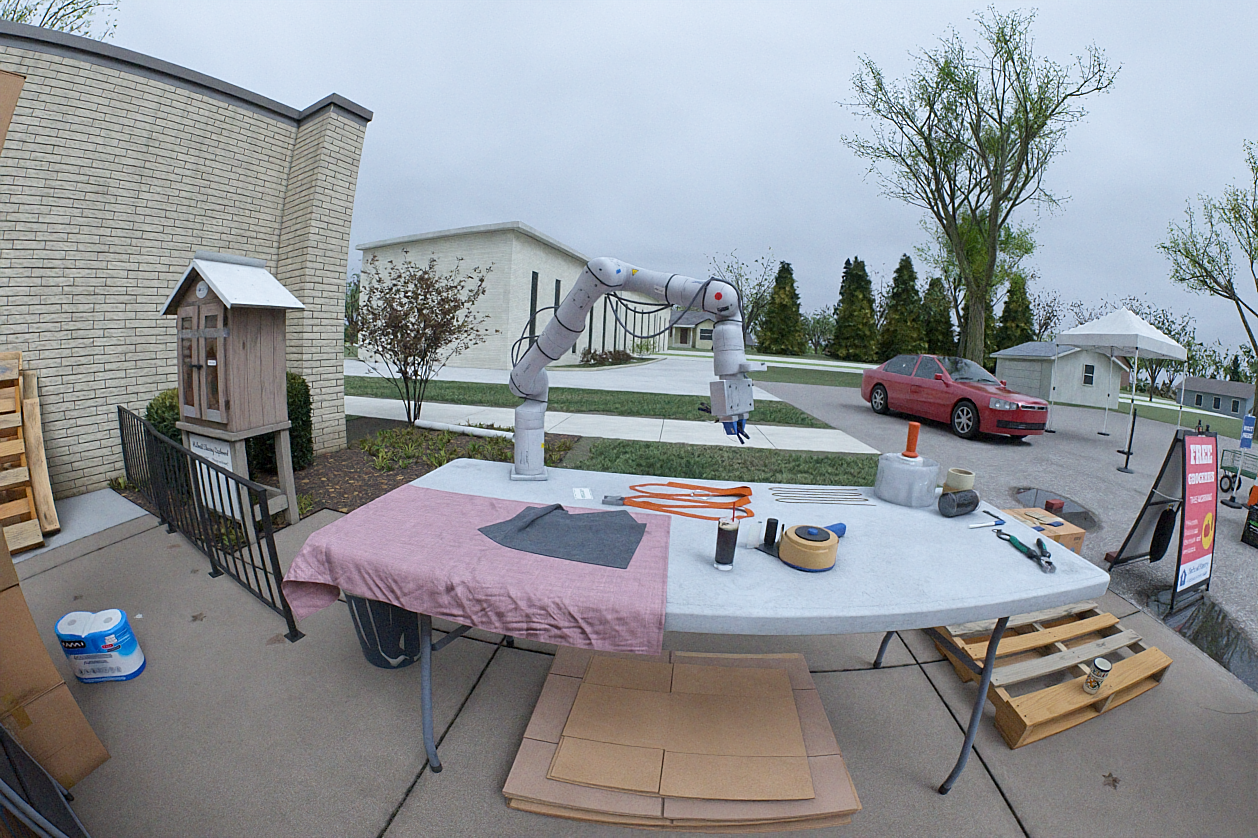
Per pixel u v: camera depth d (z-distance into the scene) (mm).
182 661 891
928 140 18113
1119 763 475
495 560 786
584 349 22425
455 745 975
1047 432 7095
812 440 5771
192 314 1703
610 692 1189
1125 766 448
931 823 623
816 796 761
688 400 9256
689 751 945
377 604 1195
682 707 1122
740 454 4838
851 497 1229
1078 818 397
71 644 514
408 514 952
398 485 3120
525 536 901
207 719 724
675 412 7784
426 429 5210
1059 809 465
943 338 44407
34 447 1055
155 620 1005
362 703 1049
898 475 1200
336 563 725
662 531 977
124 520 1589
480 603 688
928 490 1276
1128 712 638
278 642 1202
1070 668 944
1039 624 1229
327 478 3057
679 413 7600
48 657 312
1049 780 581
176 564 1422
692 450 4949
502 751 985
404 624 1264
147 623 964
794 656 1370
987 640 1334
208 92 2169
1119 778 425
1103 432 6896
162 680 761
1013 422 5464
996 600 595
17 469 860
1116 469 3853
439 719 1066
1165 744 401
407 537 833
